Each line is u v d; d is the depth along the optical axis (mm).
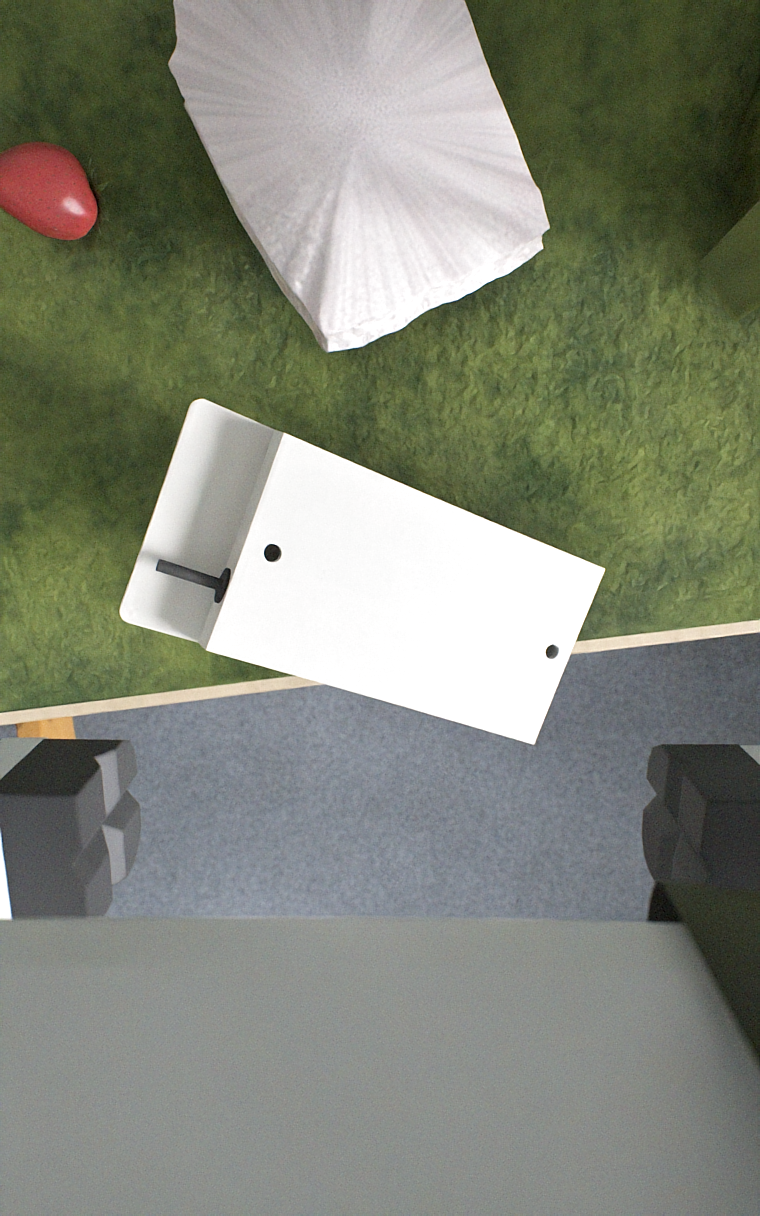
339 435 237
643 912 1133
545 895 1131
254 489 189
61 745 92
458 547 200
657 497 239
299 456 180
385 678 201
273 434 188
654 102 229
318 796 1118
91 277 233
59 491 239
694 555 240
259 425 187
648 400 236
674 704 1106
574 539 240
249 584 183
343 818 1121
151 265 233
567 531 240
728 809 81
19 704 244
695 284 233
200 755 1113
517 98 229
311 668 193
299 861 1127
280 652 189
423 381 236
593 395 236
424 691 206
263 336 235
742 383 236
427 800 1119
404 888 1130
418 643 202
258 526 181
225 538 190
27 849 82
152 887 1130
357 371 235
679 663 1101
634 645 244
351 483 186
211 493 187
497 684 214
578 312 234
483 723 215
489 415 237
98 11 227
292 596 187
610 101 229
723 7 227
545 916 1133
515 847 1125
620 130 230
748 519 239
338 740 1111
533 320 234
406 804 1119
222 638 183
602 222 232
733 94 229
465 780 1116
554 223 232
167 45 228
